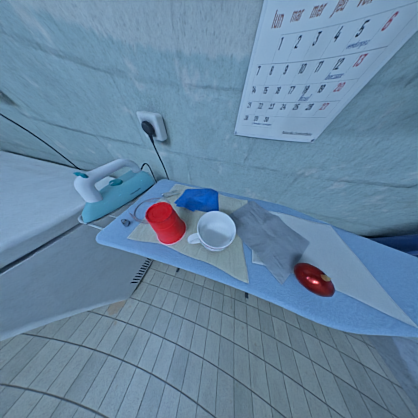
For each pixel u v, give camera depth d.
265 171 0.413
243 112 0.298
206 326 0.751
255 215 0.385
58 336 0.733
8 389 0.660
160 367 0.659
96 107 0.416
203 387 0.635
